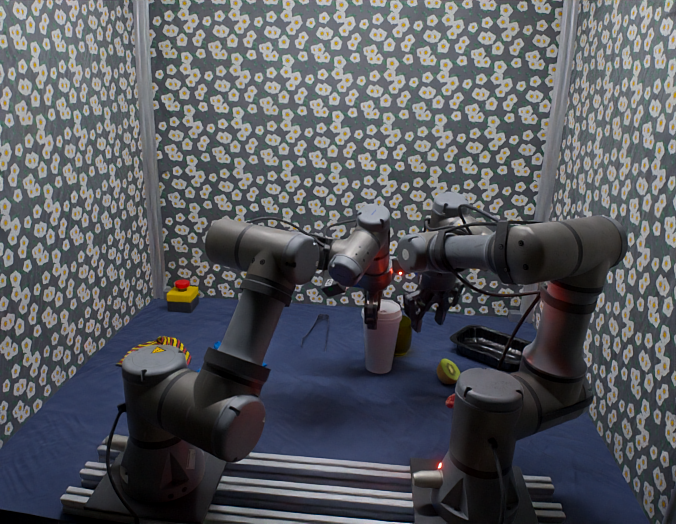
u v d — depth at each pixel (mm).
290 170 1456
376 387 1158
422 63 1341
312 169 1449
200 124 1439
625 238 701
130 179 1389
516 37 1303
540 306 1434
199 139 1452
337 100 1387
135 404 748
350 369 1225
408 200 1452
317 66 1366
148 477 769
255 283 738
